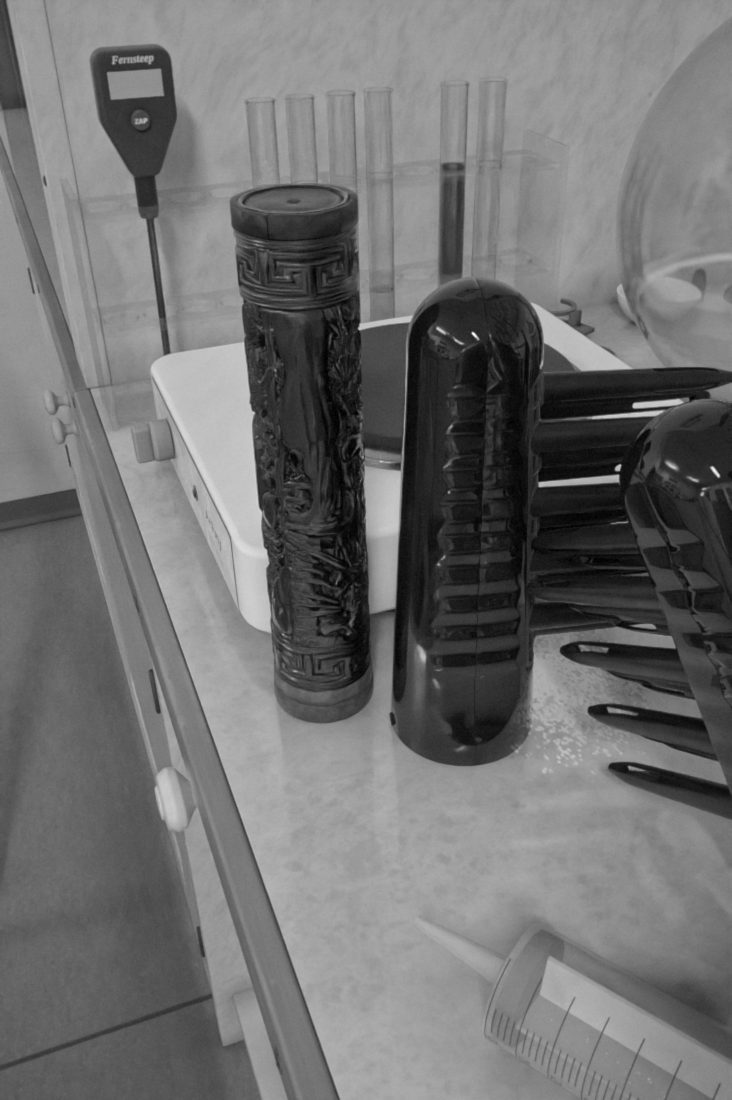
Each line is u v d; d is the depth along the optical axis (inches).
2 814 57.62
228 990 43.86
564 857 14.67
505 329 12.65
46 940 50.70
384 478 19.03
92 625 72.06
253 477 19.18
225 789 15.89
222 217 27.43
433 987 13.01
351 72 26.67
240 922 13.96
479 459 13.49
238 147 26.64
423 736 16.14
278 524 15.25
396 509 18.09
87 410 27.39
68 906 52.35
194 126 26.00
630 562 13.46
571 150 30.01
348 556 15.49
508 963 11.67
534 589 14.06
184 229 27.24
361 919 13.88
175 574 20.86
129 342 28.31
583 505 14.30
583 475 15.15
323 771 16.18
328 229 12.66
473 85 27.99
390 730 16.92
